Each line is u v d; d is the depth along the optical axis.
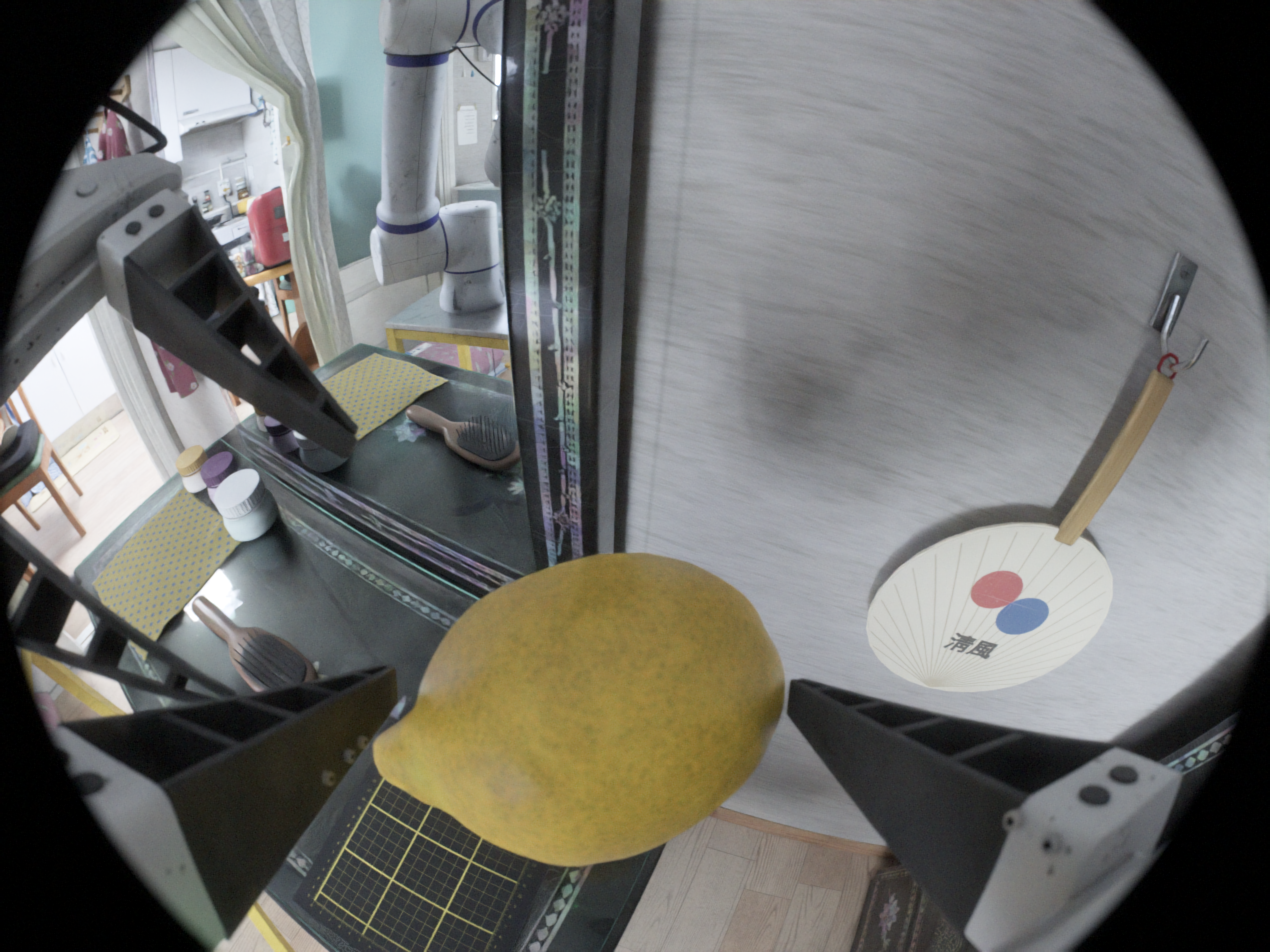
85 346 1.459
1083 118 0.113
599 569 0.105
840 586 0.345
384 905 0.225
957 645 0.299
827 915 0.657
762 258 0.233
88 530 1.163
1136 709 0.275
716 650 0.090
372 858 0.254
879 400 0.251
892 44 0.138
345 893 0.224
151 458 1.043
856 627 0.364
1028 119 0.129
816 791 0.618
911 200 0.182
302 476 0.529
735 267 0.242
